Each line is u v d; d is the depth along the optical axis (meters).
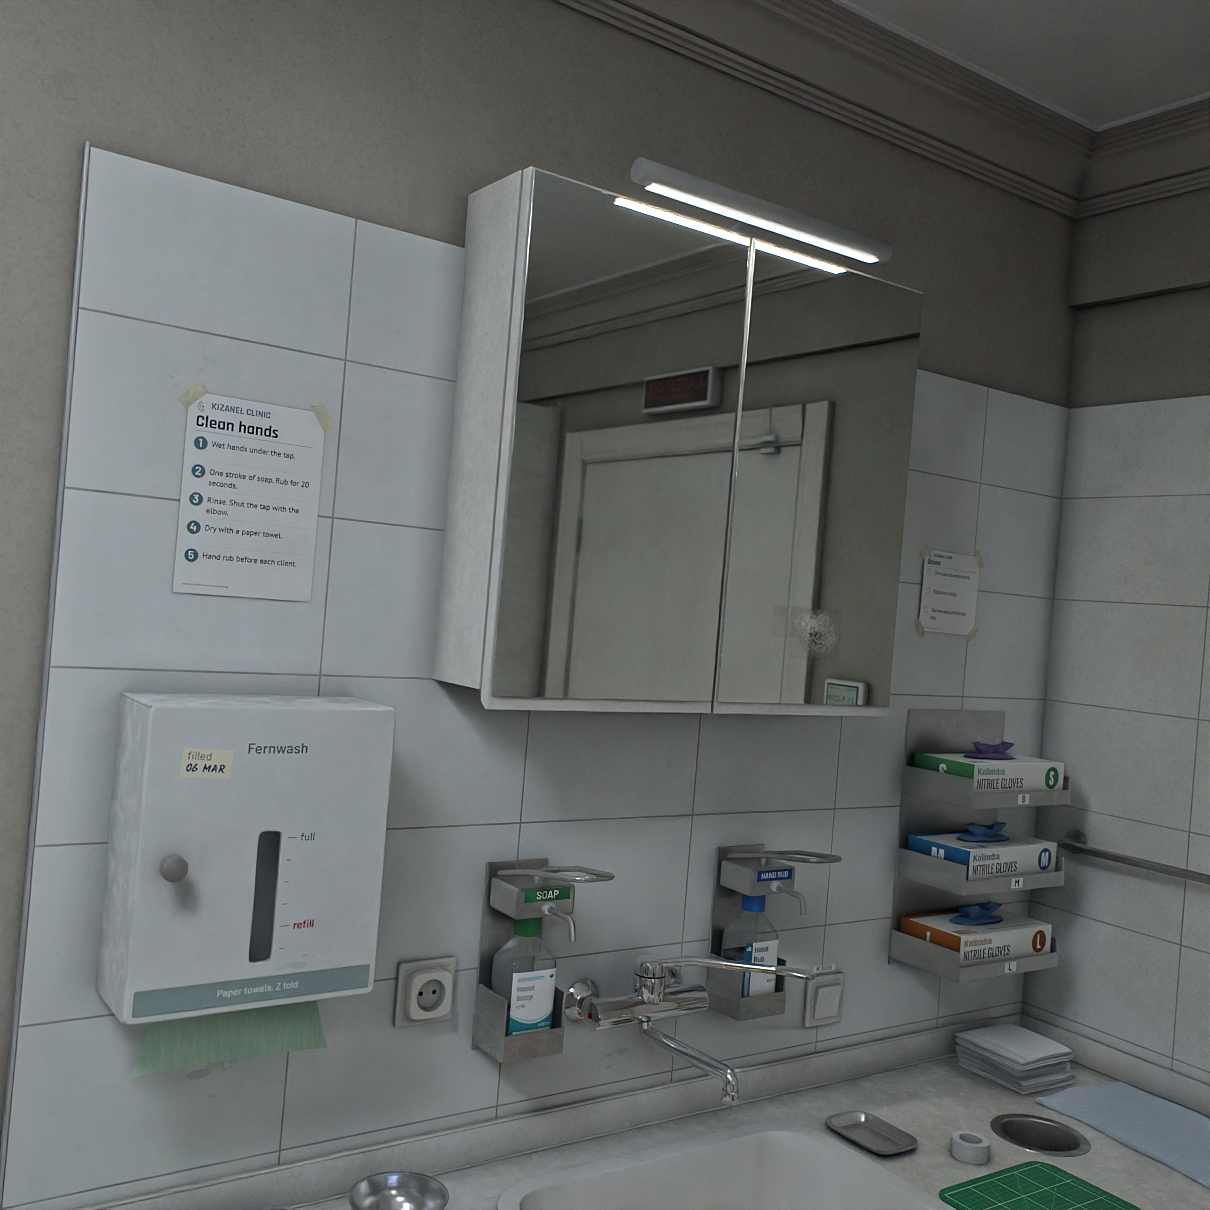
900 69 1.892
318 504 1.437
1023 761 2.058
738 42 1.759
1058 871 2.082
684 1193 1.670
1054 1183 1.686
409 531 1.508
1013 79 1.981
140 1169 1.358
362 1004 1.503
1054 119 2.085
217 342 1.362
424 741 1.534
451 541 1.518
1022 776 2.027
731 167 1.790
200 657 1.367
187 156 1.343
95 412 1.292
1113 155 2.154
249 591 1.394
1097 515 2.216
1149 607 2.122
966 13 1.783
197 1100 1.390
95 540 1.298
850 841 1.992
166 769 1.232
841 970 1.994
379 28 1.465
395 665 1.506
